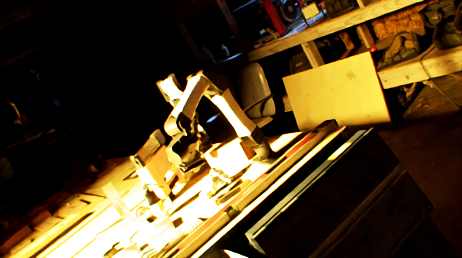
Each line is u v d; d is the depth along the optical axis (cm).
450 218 308.2
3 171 671.2
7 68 600.6
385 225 201.5
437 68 426.3
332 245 190.4
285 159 213.6
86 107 1054.2
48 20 971.1
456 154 371.5
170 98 263.2
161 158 246.7
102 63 928.0
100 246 225.1
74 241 259.0
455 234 292.8
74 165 631.2
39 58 629.6
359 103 484.1
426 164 379.9
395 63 454.1
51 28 885.8
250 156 242.5
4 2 588.4
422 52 451.1
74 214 279.4
